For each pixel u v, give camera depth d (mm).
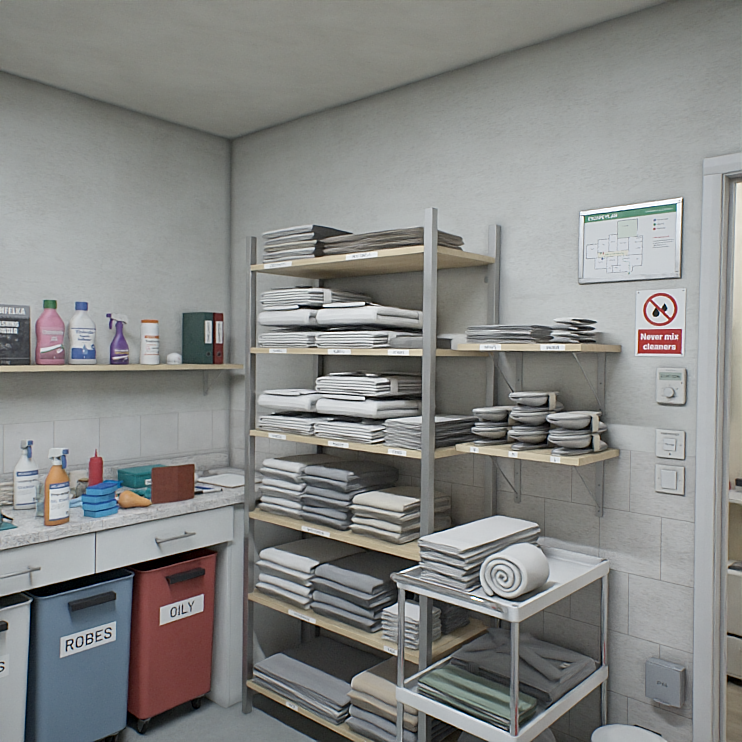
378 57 2610
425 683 2123
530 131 2504
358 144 3053
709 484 2111
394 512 2457
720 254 2094
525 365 2525
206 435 3572
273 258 2880
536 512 2502
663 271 2197
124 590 2624
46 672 2429
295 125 3318
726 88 2083
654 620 2235
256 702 3026
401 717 2121
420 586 1953
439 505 2607
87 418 3103
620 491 2301
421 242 2364
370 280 3015
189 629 2850
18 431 2888
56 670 2453
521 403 2272
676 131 2176
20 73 2828
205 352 3330
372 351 2446
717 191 2089
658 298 2211
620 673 2310
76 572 2458
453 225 2726
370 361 3020
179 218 3425
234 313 3643
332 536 2586
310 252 2720
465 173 2687
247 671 2926
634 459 2269
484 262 2540
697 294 2138
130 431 3258
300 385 3315
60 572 2416
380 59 2628
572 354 2405
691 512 2157
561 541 2440
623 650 2302
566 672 2140
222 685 2991
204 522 2849
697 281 2138
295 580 2779
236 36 2456
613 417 2313
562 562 2358
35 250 2922
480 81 2640
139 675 2718
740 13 2059
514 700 1860
